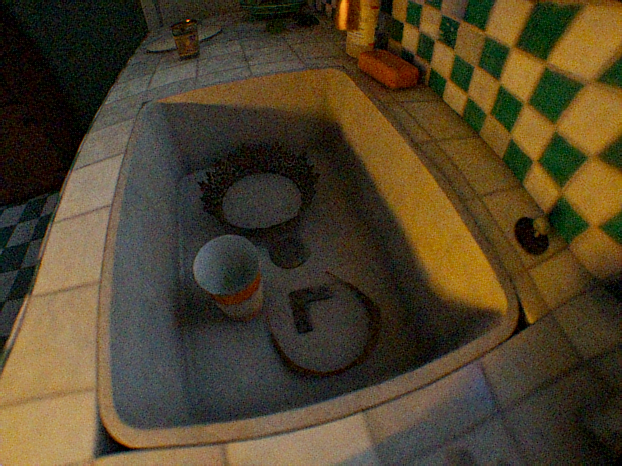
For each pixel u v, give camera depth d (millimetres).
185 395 304
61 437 152
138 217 328
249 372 346
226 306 329
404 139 348
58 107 1377
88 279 235
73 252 253
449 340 307
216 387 332
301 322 383
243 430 165
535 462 140
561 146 232
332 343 369
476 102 348
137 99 451
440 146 345
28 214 1454
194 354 358
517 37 243
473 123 369
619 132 184
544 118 243
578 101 205
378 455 153
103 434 161
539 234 247
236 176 560
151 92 462
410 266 387
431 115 391
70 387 172
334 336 375
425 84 454
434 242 324
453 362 188
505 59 269
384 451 154
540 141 258
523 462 141
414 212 356
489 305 240
